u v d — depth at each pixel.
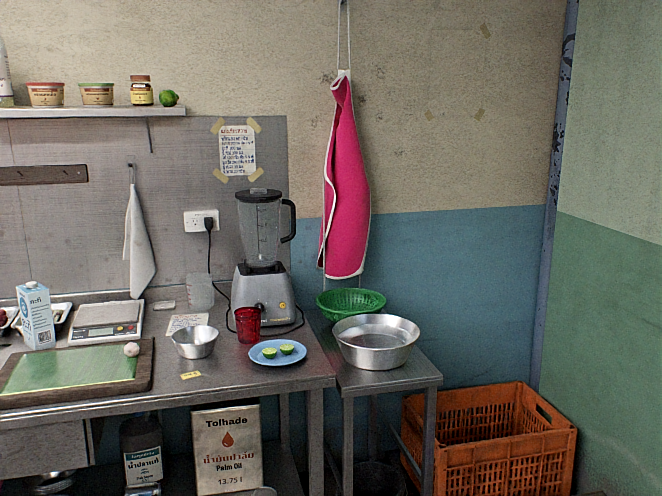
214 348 1.810
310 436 1.724
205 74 2.033
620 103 1.991
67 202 2.033
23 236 2.028
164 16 1.956
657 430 1.935
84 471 2.239
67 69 1.930
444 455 2.115
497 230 2.464
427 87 2.232
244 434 2.059
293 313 1.971
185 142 2.072
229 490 2.105
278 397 2.363
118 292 2.132
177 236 2.152
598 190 2.122
